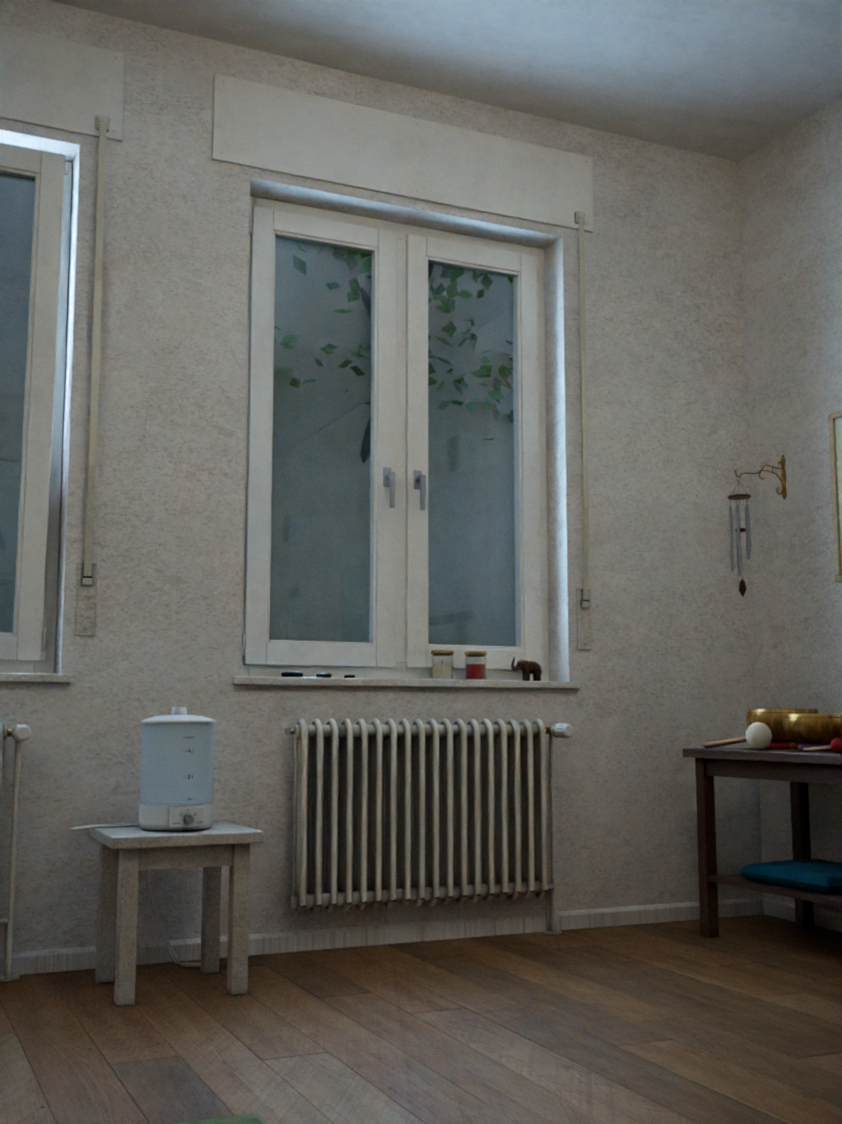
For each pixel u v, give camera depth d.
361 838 3.778
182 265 3.873
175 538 3.763
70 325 3.771
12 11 3.743
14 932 3.446
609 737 4.326
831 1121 2.195
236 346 3.917
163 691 3.694
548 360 4.534
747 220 4.808
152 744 3.243
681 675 4.483
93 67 3.815
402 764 3.904
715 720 4.523
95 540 3.662
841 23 3.914
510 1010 3.009
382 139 4.209
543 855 4.028
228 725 3.765
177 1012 2.988
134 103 3.869
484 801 4.014
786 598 4.486
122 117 3.835
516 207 4.404
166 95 3.916
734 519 4.666
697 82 4.269
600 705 4.325
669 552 4.524
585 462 4.379
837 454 4.274
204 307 3.887
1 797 3.472
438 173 4.286
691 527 4.578
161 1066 2.527
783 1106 2.277
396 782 3.845
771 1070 2.508
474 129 4.382
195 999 3.124
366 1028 2.836
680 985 3.298
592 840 4.249
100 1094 2.341
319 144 4.107
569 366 4.435
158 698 3.686
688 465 4.606
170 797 3.210
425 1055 2.608
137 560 3.707
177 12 3.852
